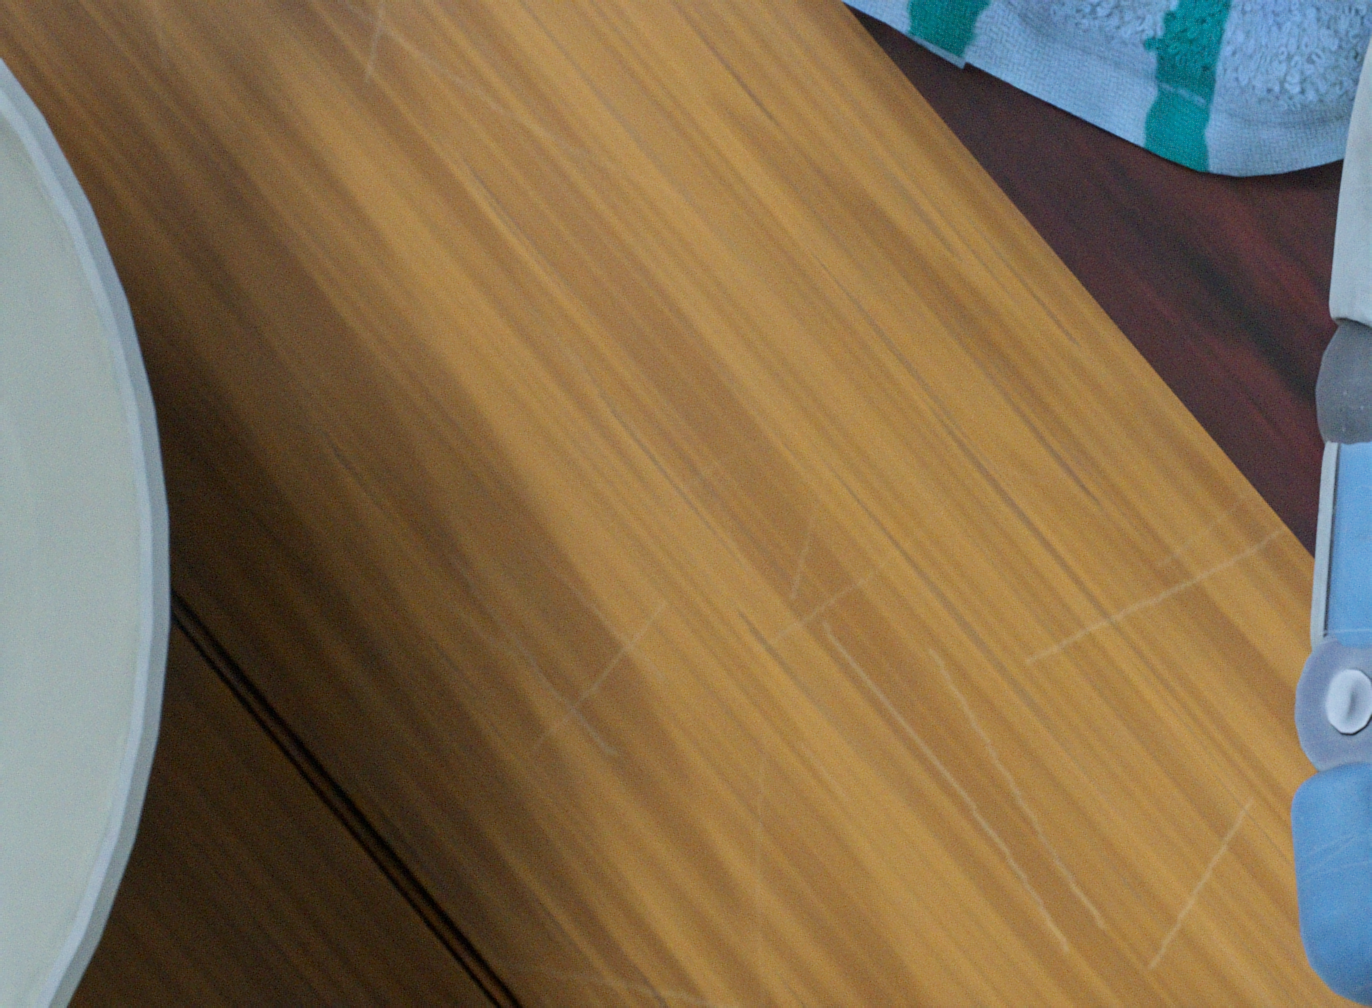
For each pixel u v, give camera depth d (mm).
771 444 568
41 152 509
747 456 568
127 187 570
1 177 536
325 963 567
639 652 567
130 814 507
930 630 567
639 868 566
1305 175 566
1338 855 393
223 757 568
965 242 568
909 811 566
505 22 570
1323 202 566
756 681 567
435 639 568
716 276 569
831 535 567
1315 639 403
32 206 533
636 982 566
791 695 567
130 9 571
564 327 569
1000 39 557
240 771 567
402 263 569
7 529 558
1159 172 566
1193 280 566
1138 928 565
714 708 567
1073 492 567
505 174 569
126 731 526
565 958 566
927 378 568
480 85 570
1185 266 566
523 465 568
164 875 567
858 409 568
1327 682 400
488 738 567
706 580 567
